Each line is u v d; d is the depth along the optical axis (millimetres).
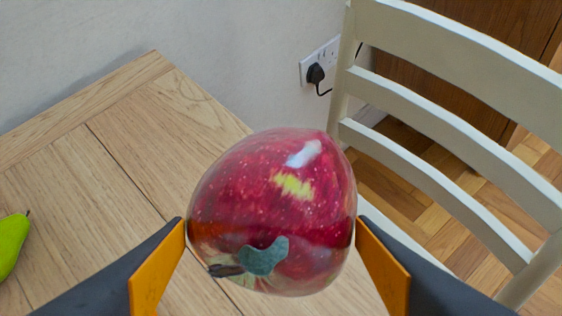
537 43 832
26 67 604
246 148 181
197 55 803
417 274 112
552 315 1087
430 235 1249
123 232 490
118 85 645
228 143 555
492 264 1180
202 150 552
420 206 1309
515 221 1250
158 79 644
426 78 1120
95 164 555
